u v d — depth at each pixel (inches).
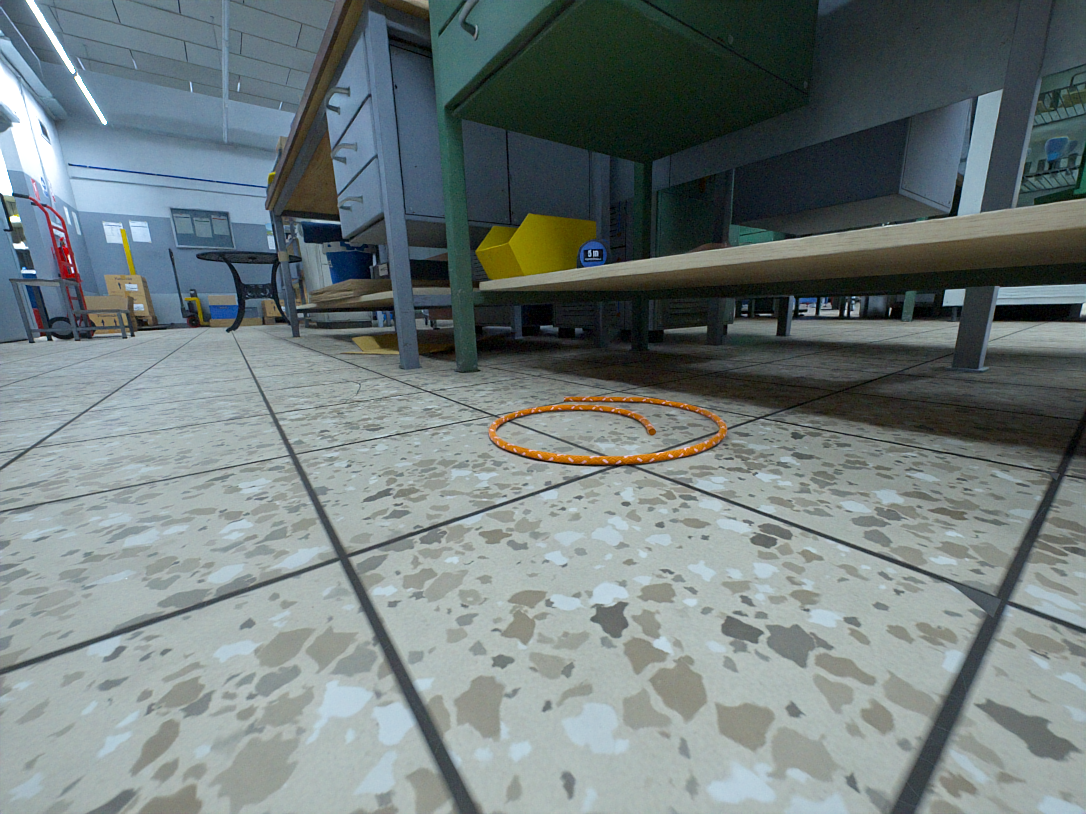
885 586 8.75
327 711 6.38
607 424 21.33
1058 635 7.37
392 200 40.63
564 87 31.47
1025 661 6.87
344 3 37.47
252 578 9.68
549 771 5.46
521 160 49.66
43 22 151.30
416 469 16.05
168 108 261.67
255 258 173.61
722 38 27.83
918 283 31.81
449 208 37.29
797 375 33.50
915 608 8.11
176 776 5.54
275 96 274.94
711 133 40.88
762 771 5.38
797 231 63.24
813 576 9.14
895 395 25.68
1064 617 7.77
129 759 5.77
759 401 25.22
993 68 29.90
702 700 6.37
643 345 54.50
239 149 284.51
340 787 5.35
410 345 43.93
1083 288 79.01
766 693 6.45
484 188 47.55
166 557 10.64
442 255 121.22
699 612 8.18
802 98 34.68
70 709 6.54
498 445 18.14
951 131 48.12
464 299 39.08
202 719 6.31
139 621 8.41
